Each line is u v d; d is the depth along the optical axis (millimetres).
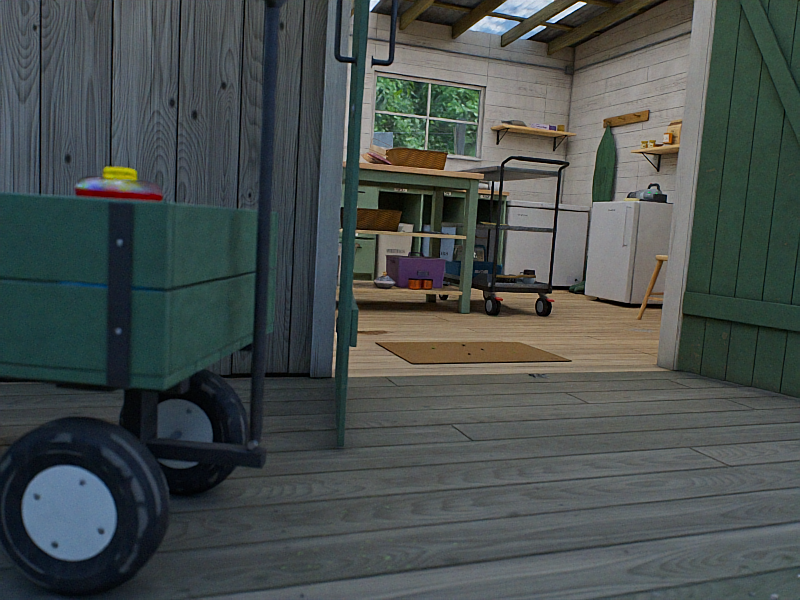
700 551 1201
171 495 1297
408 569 1075
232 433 1258
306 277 2289
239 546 1114
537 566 1110
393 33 1554
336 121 2238
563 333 3765
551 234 6623
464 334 3509
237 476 1412
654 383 2592
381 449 1638
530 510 1332
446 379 2440
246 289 1144
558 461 1630
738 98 2596
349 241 1539
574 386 2455
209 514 1226
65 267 838
